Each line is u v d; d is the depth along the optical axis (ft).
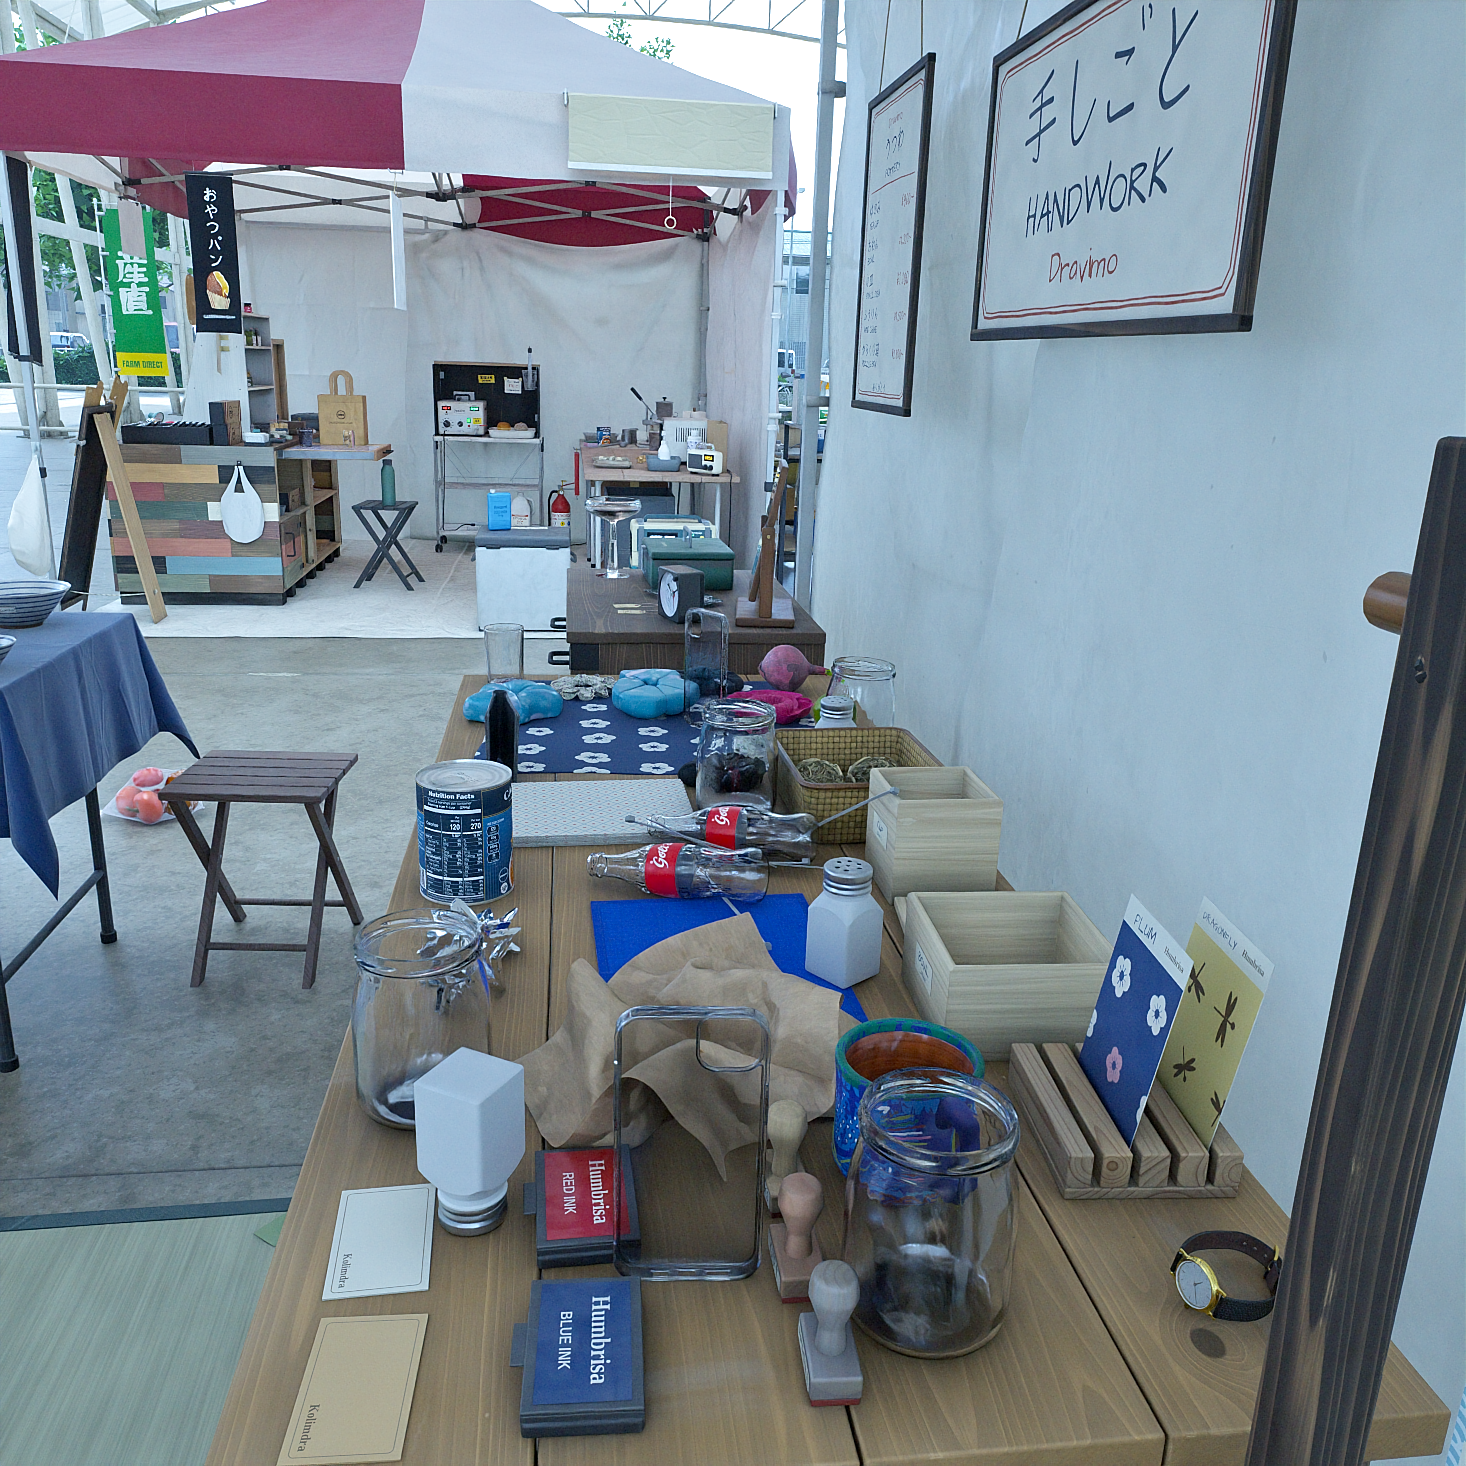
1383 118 2.736
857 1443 1.937
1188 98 3.162
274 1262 2.261
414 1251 2.294
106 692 7.756
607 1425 1.912
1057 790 4.659
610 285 26.672
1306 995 3.067
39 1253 5.699
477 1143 2.241
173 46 16.730
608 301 26.825
